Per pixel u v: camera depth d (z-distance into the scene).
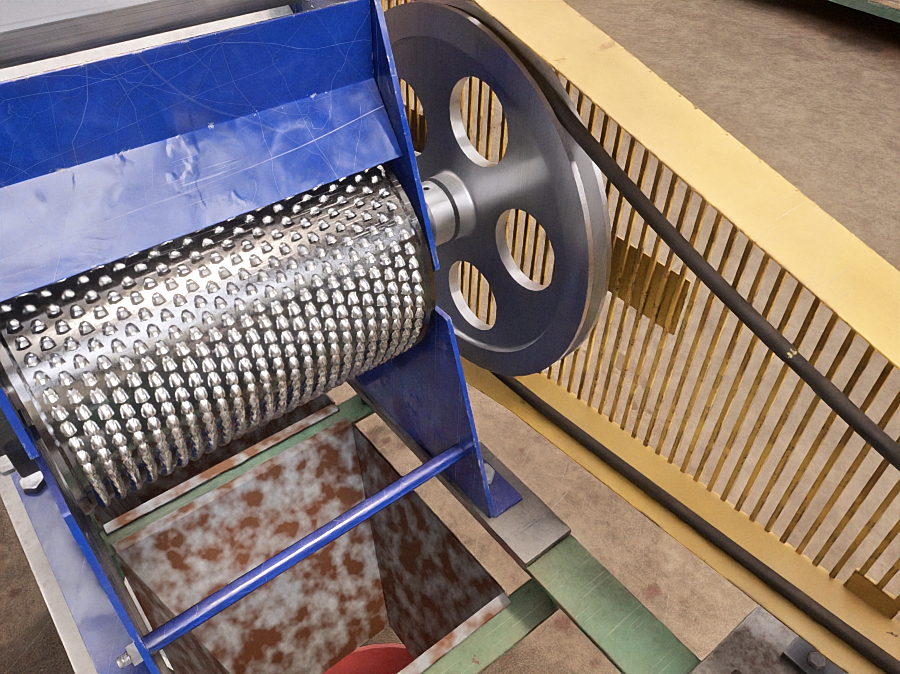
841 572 1.259
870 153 2.351
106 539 0.638
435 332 0.527
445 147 0.561
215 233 0.415
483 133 2.387
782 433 1.484
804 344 1.680
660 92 0.422
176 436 0.413
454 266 0.632
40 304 0.370
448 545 0.654
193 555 0.659
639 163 2.268
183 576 0.654
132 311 0.386
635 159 2.286
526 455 1.427
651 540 1.296
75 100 0.348
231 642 0.677
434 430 0.601
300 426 0.733
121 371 0.382
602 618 0.536
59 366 0.367
